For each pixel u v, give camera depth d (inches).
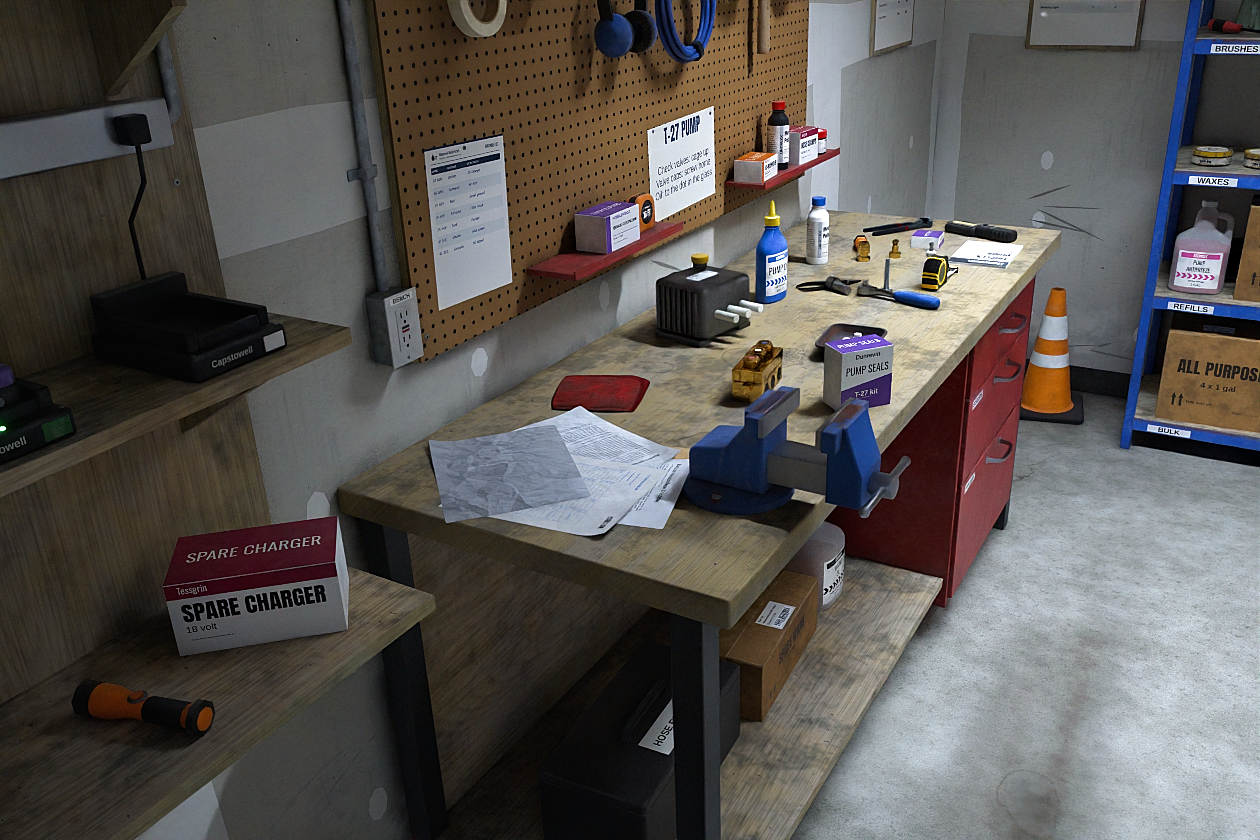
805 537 61.02
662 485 64.00
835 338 85.35
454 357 73.76
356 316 65.13
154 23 44.81
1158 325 153.44
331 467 65.58
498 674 82.06
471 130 69.67
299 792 68.26
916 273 102.00
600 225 79.38
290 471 62.79
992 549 123.45
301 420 62.82
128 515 53.13
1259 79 137.56
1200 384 138.72
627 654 96.04
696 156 96.20
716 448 61.61
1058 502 132.80
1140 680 101.23
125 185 49.89
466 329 72.83
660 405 75.66
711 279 86.64
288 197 59.09
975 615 111.80
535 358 82.05
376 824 75.53
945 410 98.66
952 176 161.97
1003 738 94.78
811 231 104.74
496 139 71.94
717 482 62.40
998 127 156.04
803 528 60.45
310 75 58.92
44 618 50.26
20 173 44.05
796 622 91.79
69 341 48.90
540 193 77.27
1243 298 132.84
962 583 117.33
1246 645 105.42
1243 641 106.01
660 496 62.83
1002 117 155.25
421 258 67.76
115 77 47.38
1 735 47.12
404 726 73.07
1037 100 152.01
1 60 44.21
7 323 46.34
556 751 75.00
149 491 53.92
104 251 49.57
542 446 69.68
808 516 60.82
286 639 52.79
